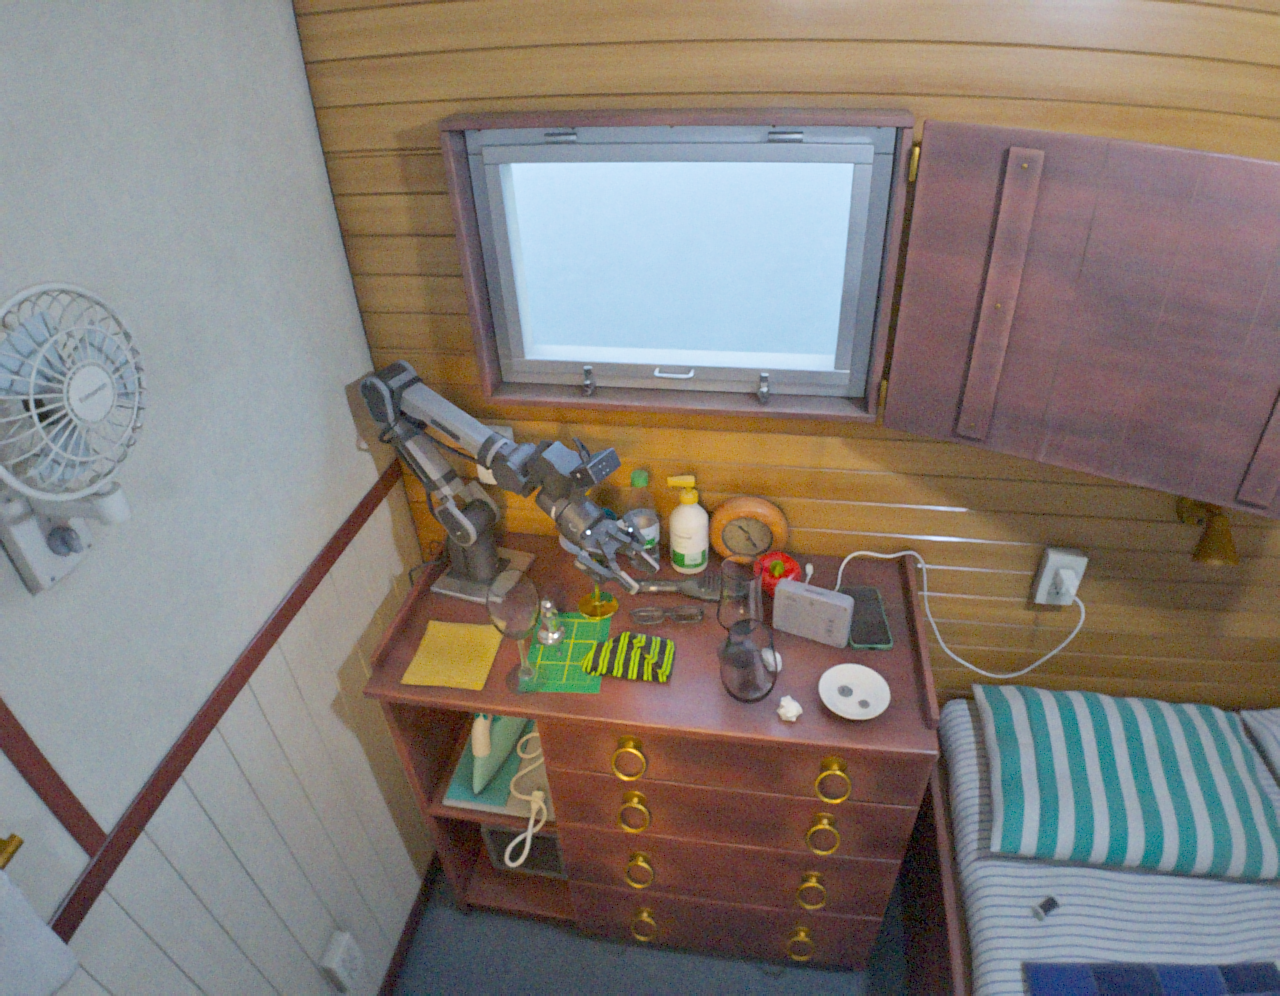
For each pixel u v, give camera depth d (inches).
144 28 31.97
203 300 38.07
